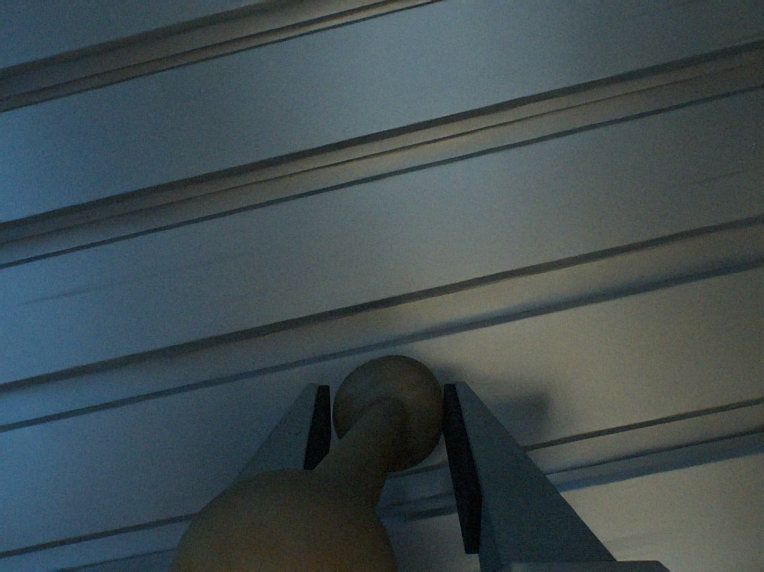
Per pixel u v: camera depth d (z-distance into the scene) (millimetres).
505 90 141
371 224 141
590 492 132
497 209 139
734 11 138
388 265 140
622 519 131
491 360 136
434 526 134
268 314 141
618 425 133
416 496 147
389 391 111
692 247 146
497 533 76
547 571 68
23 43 152
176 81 148
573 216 137
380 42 144
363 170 154
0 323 146
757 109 136
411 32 144
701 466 131
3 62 152
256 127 145
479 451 93
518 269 137
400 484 147
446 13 143
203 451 140
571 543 74
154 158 147
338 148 144
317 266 141
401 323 150
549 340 135
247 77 146
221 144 145
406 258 139
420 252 139
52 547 142
